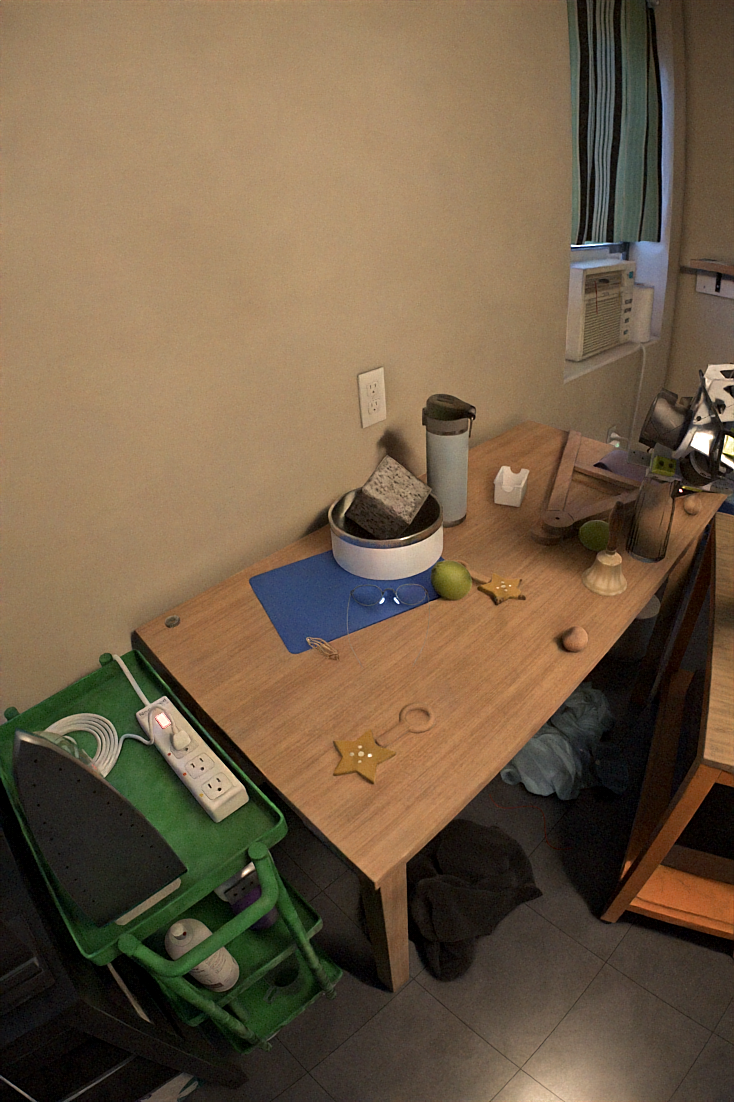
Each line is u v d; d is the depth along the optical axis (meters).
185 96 0.643
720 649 0.875
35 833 0.407
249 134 0.735
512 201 1.200
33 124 0.531
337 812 0.631
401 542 0.945
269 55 0.687
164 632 0.921
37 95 0.514
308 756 0.702
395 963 0.889
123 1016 0.508
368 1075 0.862
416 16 0.807
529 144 1.160
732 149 1.637
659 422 0.632
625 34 1.371
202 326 0.831
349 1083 0.849
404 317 1.117
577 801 1.360
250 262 0.839
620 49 1.302
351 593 0.969
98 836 0.452
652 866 0.889
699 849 0.962
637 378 2.109
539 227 1.308
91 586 0.867
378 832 0.606
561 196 1.323
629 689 1.652
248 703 0.783
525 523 1.115
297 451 1.065
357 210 0.931
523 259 1.313
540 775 1.381
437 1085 0.833
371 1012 0.976
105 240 0.671
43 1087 0.477
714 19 1.355
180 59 0.608
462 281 1.193
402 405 1.216
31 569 0.782
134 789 0.661
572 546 1.038
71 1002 0.414
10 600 0.773
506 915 1.133
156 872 0.511
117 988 0.624
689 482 0.722
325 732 0.733
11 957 0.420
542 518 1.059
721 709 0.772
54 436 0.736
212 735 1.052
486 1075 0.839
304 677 0.819
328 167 0.852
